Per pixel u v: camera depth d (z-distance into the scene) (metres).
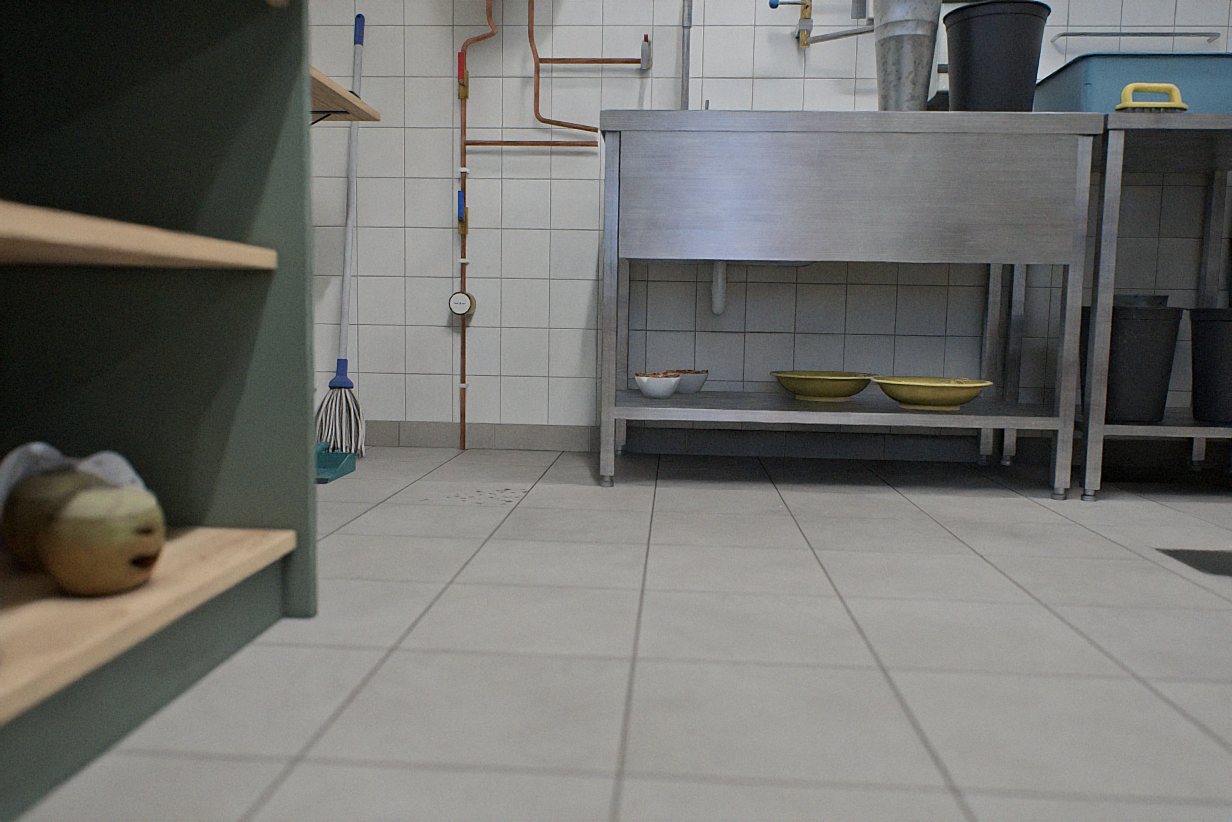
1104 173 2.201
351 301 2.962
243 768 0.865
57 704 0.817
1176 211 2.789
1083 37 2.757
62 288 1.264
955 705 1.039
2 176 1.254
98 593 0.965
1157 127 2.162
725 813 0.802
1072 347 2.240
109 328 1.265
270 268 1.244
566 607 1.365
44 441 1.286
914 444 2.897
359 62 2.846
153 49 1.226
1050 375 2.856
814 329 2.885
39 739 0.795
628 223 2.258
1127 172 2.776
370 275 2.951
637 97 2.849
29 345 1.274
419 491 2.242
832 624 1.310
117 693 0.906
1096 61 2.365
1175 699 1.067
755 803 0.820
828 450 2.914
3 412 1.286
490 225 2.913
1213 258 2.741
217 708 0.995
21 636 0.846
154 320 1.261
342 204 2.934
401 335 2.963
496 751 0.909
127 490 0.987
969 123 2.183
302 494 1.272
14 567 1.071
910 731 0.970
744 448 2.929
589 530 1.863
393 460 2.711
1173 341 2.327
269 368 1.258
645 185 2.247
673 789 0.841
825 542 1.799
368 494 2.192
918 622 1.326
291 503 1.274
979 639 1.259
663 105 2.847
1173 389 2.839
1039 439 2.873
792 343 2.893
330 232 2.945
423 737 0.936
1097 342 2.230
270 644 1.192
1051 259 2.208
